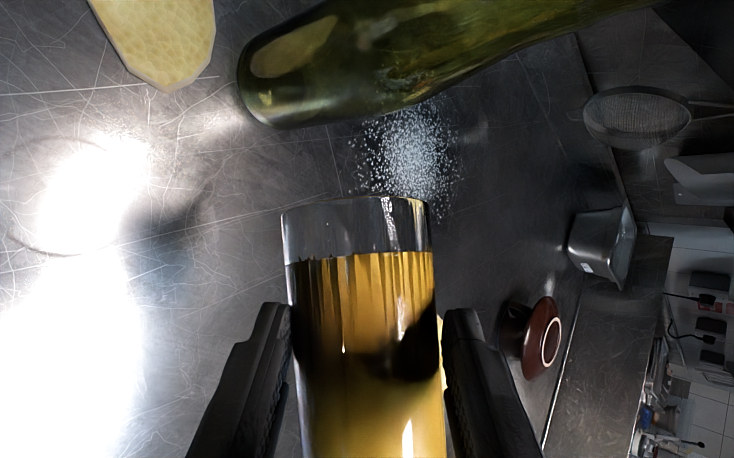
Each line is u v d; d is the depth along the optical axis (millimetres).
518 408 111
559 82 624
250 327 330
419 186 471
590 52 580
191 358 297
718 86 553
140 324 269
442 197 508
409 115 443
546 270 799
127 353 265
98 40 235
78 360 246
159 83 253
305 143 348
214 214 297
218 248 302
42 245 227
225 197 302
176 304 285
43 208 225
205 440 100
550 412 933
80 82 231
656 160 745
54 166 227
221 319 311
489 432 105
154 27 248
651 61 556
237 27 293
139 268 265
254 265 326
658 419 2202
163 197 270
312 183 358
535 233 737
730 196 629
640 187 844
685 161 616
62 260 234
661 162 745
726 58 320
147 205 264
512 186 647
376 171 416
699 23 347
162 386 284
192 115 278
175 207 276
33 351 230
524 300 737
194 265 291
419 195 472
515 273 694
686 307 1411
